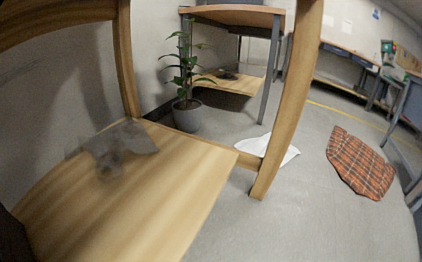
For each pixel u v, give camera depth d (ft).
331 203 1.704
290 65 0.932
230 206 1.780
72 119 1.475
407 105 1.767
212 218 1.629
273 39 2.358
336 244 1.153
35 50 0.619
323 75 7.805
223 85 3.455
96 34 1.363
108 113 2.094
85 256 0.515
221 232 1.480
